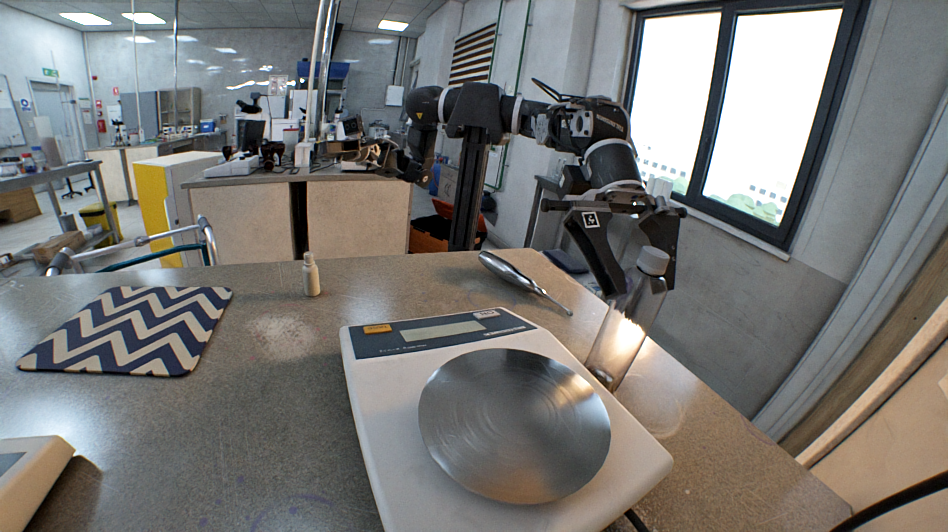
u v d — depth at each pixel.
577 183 0.339
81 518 0.076
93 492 0.089
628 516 0.136
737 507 0.148
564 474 0.131
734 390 1.210
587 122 0.295
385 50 6.203
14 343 0.137
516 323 0.302
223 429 0.170
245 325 0.285
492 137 0.706
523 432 0.156
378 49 6.122
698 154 1.489
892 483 0.105
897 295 0.492
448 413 0.163
